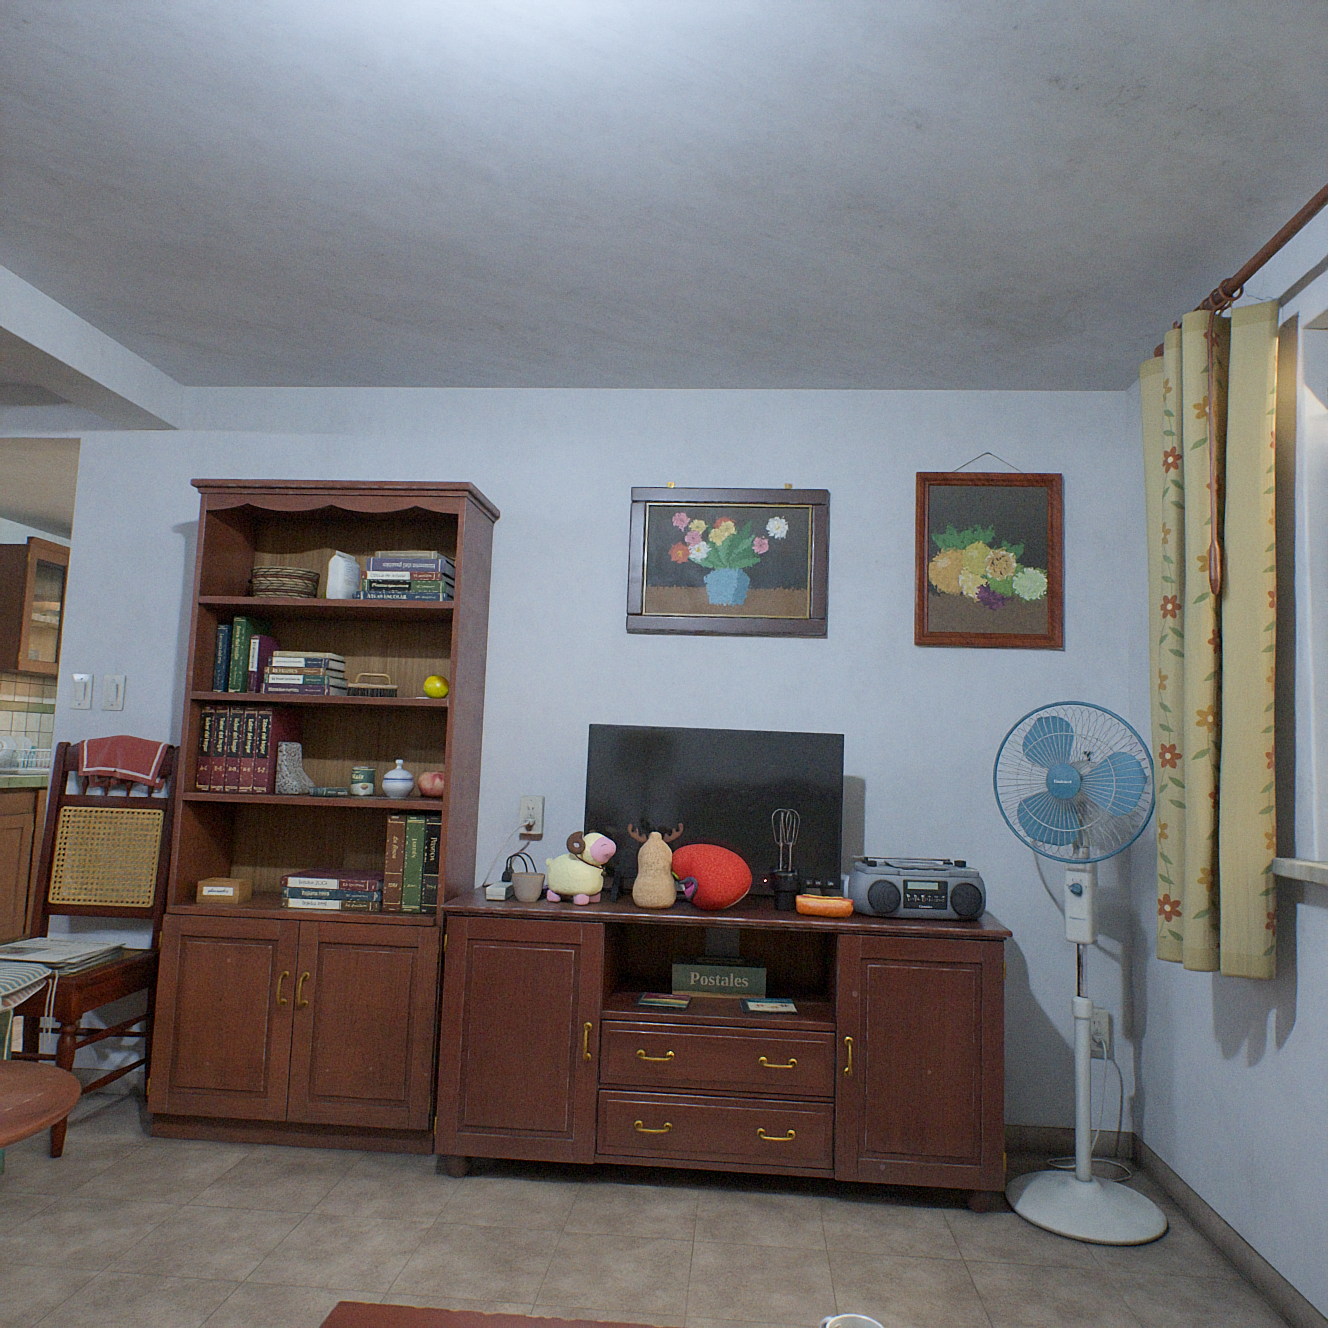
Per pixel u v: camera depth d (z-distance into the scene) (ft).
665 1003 8.442
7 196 7.035
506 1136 8.156
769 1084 8.089
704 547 10.060
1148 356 9.093
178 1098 8.820
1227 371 6.962
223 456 10.590
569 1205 7.852
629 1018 8.238
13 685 17.915
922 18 5.064
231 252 7.732
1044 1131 9.273
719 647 9.987
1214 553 6.660
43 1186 7.874
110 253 7.814
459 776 9.262
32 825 15.920
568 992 8.240
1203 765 6.683
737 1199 8.059
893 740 9.766
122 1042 10.037
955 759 9.703
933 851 9.631
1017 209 6.769
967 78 5.495
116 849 10.000
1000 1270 7.065
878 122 5.899
